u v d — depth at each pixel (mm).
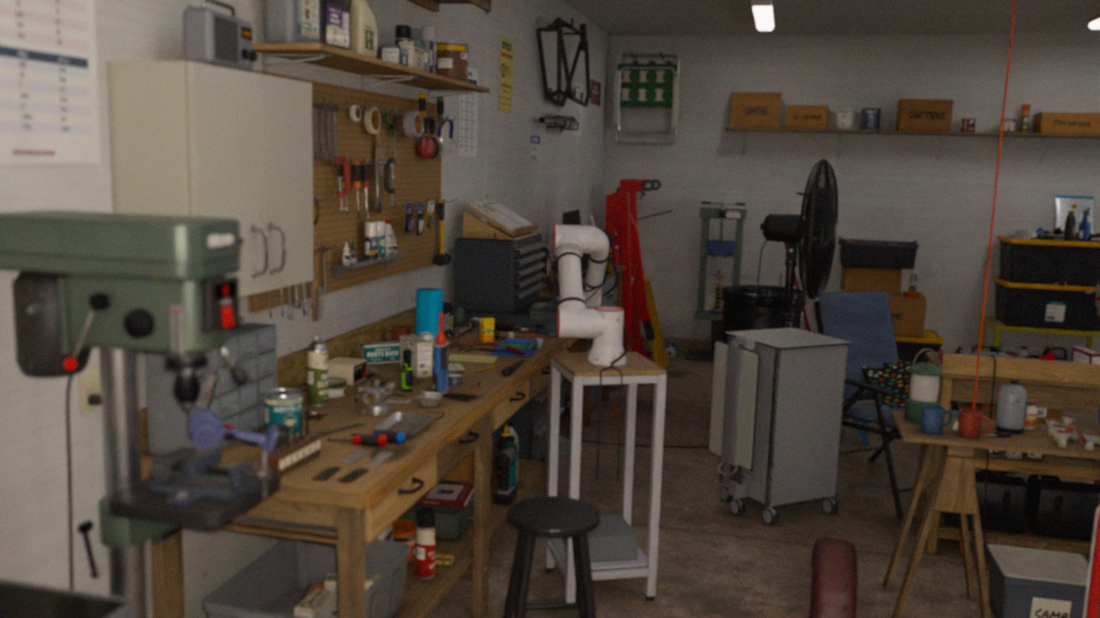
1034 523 4237
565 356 3829
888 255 7849
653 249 8830
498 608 3666
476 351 4043
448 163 4753
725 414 4685
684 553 4236
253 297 3031
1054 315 7572
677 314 8862
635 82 8515
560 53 6363
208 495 1958
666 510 4756
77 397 2319
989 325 8212
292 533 2533
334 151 3423
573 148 7500
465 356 3930
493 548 4230
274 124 2662
